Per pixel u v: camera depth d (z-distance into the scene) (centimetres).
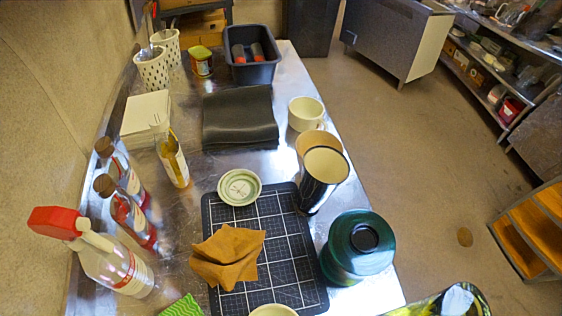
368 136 193.5
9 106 29.7
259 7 229.5
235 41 96.2
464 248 137.3
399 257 136.0
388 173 172.7
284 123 72.9
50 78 39.4
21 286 28.2
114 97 68.1
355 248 38.3
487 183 170.3
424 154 185.3
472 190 165.7
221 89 81.7
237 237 48.4
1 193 27.4
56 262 36.4
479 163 183.2
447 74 272.9
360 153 182.6
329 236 40.5
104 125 60.8
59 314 33.8
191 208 55.9
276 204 57.0
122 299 42.1
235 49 91.8
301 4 207.7
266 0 224.5
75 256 39.1
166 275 46.4
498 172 178.2
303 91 82.4
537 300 114.2
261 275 47.5
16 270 27.9
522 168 183.1
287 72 88.9
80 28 49.5
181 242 50.9
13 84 30.5
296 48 247.9
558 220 99.9
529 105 157.4
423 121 209.6
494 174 176.6
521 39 156.1
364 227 41.0
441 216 152.3
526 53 197.2
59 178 42.3
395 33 199.3
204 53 81.2
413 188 165.6
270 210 56.1
